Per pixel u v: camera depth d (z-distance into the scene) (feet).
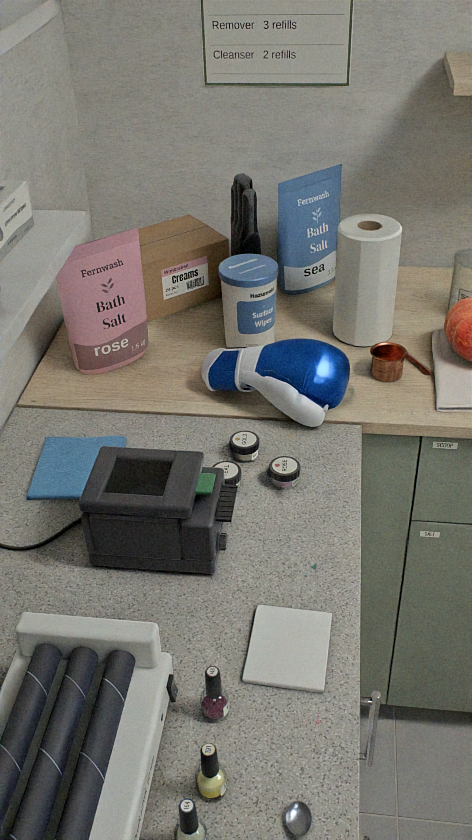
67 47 5.657
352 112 5.674
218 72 5.618
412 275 6.125
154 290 5.598
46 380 5.164
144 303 5.206
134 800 2.795
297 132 5.801
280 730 3.187
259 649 3.460
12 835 2.593
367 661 6.040
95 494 3.672
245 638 3.539
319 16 5.335
